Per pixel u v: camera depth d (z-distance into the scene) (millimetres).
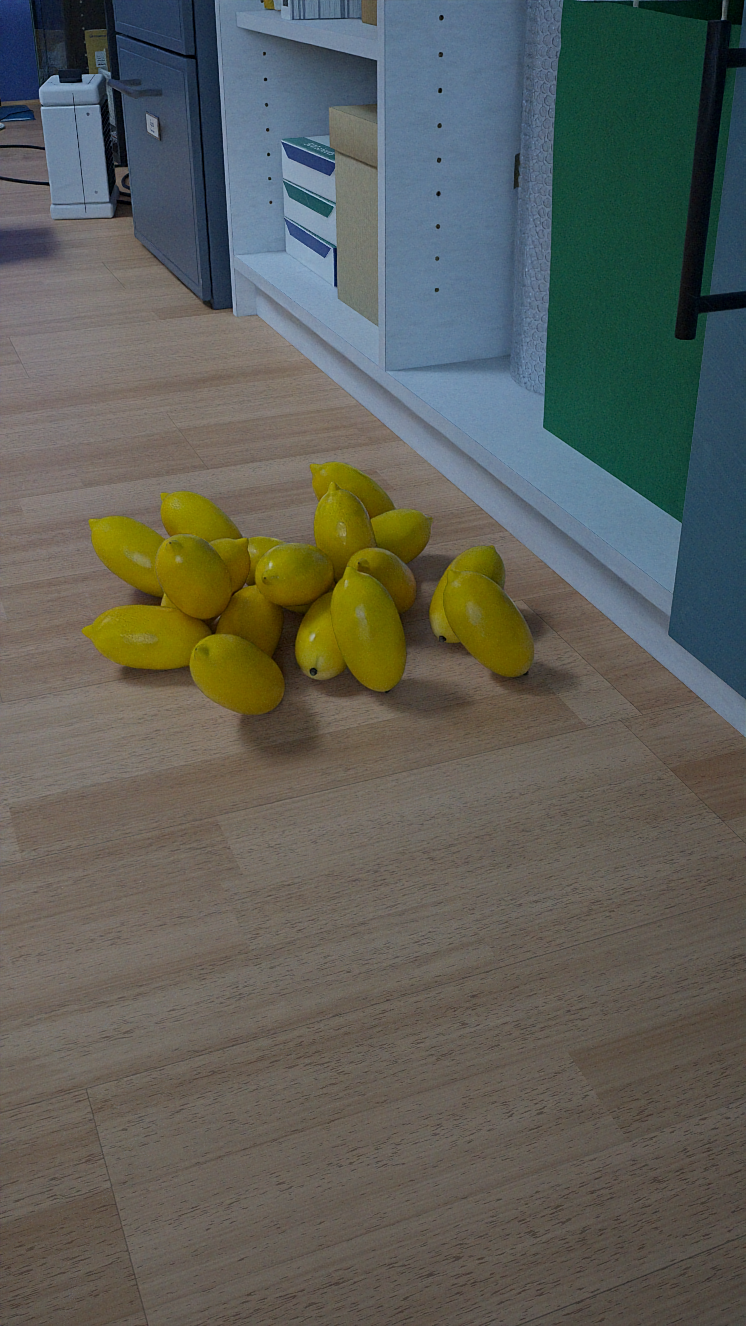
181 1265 555
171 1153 606
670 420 997
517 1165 599
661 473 1023
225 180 1762
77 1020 680
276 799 847
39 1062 655
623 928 738
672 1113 624
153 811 837
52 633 1043
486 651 949
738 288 735
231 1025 676
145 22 1869
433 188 1266
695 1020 676
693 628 850
